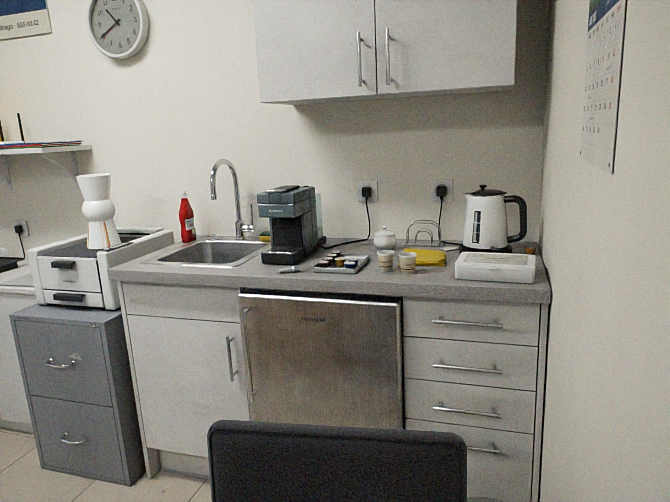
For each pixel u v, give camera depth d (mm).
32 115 2549
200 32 2169
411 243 2008
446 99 1928
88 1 2300
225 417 1906
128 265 1908
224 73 2180
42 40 2425
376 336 1590
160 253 2077
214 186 2022
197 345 1866
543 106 1832
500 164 1924
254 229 2232
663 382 463
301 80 1766
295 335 1680
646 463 507
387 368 1605
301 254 1835
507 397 1548
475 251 1763
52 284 2071
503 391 1547
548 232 1565
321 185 2165
